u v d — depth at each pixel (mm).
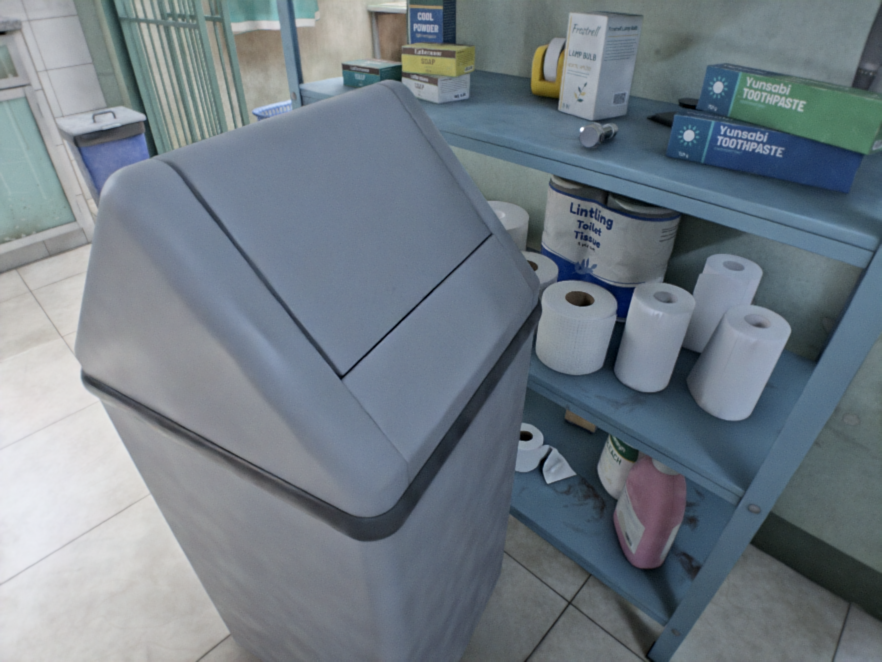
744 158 504
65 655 845
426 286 452
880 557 837
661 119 653
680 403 697
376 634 488
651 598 796
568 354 725
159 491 586
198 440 431
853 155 450
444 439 430
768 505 562
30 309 1712
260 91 2933
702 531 890
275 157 386
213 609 918
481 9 922
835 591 925
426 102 743
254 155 374
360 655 548
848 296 714
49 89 2204
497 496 711
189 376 381
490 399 532
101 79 2343
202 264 322
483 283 509
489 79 883
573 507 934
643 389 712
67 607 912
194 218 326
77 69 2250
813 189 474
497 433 603
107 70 2345
